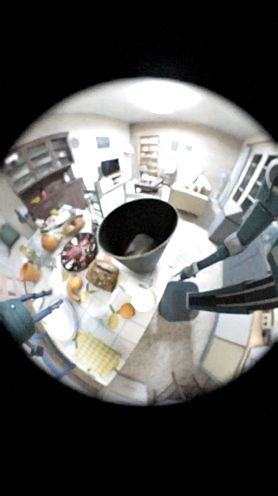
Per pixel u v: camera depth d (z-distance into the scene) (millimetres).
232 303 251
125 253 387
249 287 194
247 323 280
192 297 655
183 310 671
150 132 1858
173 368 375
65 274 392
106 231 246
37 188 861
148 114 1056
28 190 688
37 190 881
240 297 220
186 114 776
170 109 559
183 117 961
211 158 1788
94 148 1525
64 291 333
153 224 387
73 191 1491
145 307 236
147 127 1705
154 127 1648
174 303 720
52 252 470
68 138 676
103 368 125
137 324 287
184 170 2650
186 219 1846
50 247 424
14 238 1275
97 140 1399
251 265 573
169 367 392
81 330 233
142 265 242
